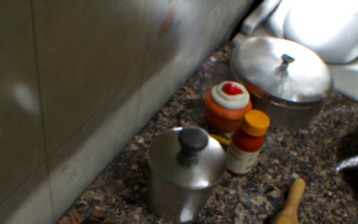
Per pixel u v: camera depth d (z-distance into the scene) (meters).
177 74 0.674
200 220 0.562
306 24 0.790
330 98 0.781
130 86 0.524
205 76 0.747
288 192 0.620
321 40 0.793
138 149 0.615
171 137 0.509
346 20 0.749
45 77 0.347
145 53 0.514
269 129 0.695
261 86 0.650
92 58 0.402
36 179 0.423
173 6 0.516
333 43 0.791
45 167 0.428
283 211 0.558
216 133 0.665
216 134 0.664
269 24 0.896
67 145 0.449
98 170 0.570
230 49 0.815
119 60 0.458
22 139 0.363
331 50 0.804
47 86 0.357
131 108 0.566
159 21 0.501
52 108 0.383
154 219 0.549
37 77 0.337
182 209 0.524
